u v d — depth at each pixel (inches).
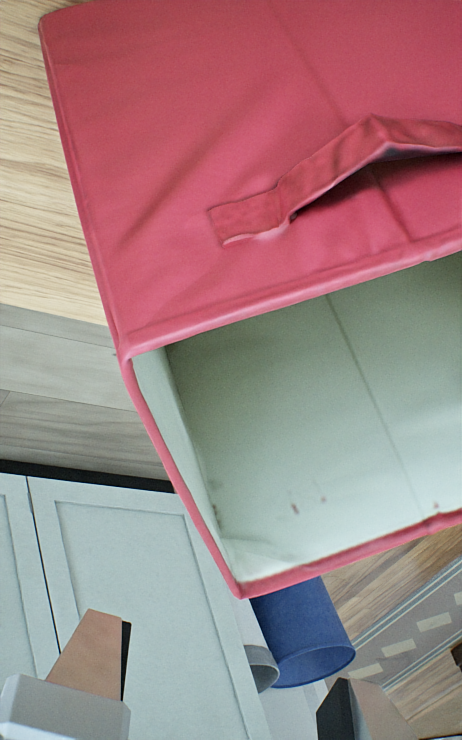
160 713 74.11
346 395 27.27
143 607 80.34
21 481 81.73
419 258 16.06
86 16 22.23
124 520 85.70
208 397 28.24
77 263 29.61
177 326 16.04
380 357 27.76
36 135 25.56
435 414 26.39
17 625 72.38
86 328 76.33
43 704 5.15
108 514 85.13
